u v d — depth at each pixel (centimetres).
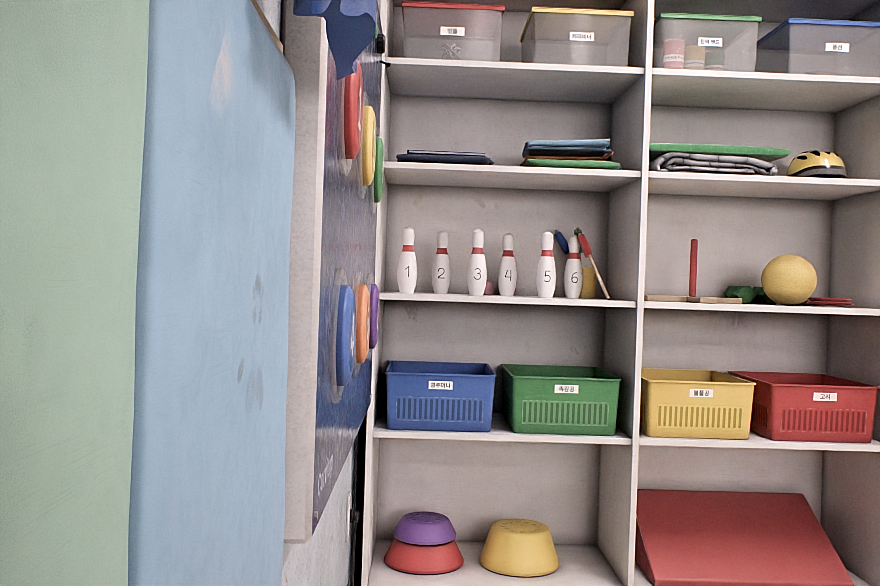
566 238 287.2
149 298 47.8
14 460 32.0
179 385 52.6
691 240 266.2
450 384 246.9
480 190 286.3
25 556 33.1
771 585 249.9
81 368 38.0
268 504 86.5
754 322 289.2
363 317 159.1
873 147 263.9
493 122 286.2
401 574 252.8
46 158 33.6
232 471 69.7
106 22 39.0
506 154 286.4
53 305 34.9
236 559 72.3
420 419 247.2
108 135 40.2
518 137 286.5
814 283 256.0
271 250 84.7
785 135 289.0
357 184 159.1
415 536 256.1
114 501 42.7
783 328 289.5
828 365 288.4
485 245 286.5
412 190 285.7
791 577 251.7
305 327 106.0
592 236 287.5
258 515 81.5
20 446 32.4
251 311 75.2
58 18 34.1
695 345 288.7
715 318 288.9
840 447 247.7
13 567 32.2
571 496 288.0
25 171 31.9
